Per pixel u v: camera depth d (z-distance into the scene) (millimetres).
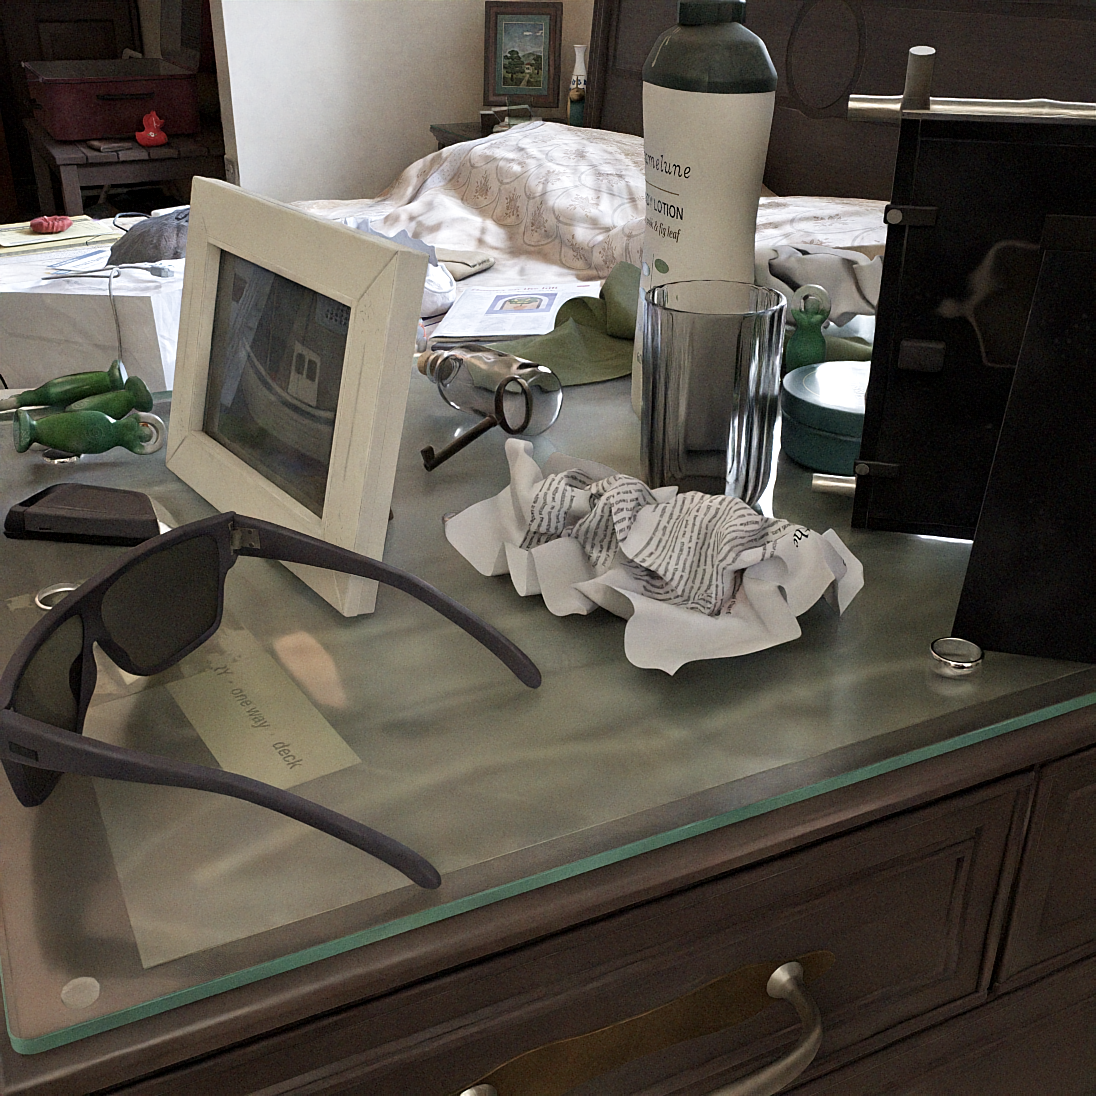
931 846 484
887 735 447
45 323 1477
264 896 369
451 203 2524
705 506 499
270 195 3452
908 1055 537
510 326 1758
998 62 1962
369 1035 388
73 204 3431
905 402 533
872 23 2202
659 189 643
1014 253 479
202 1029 334
